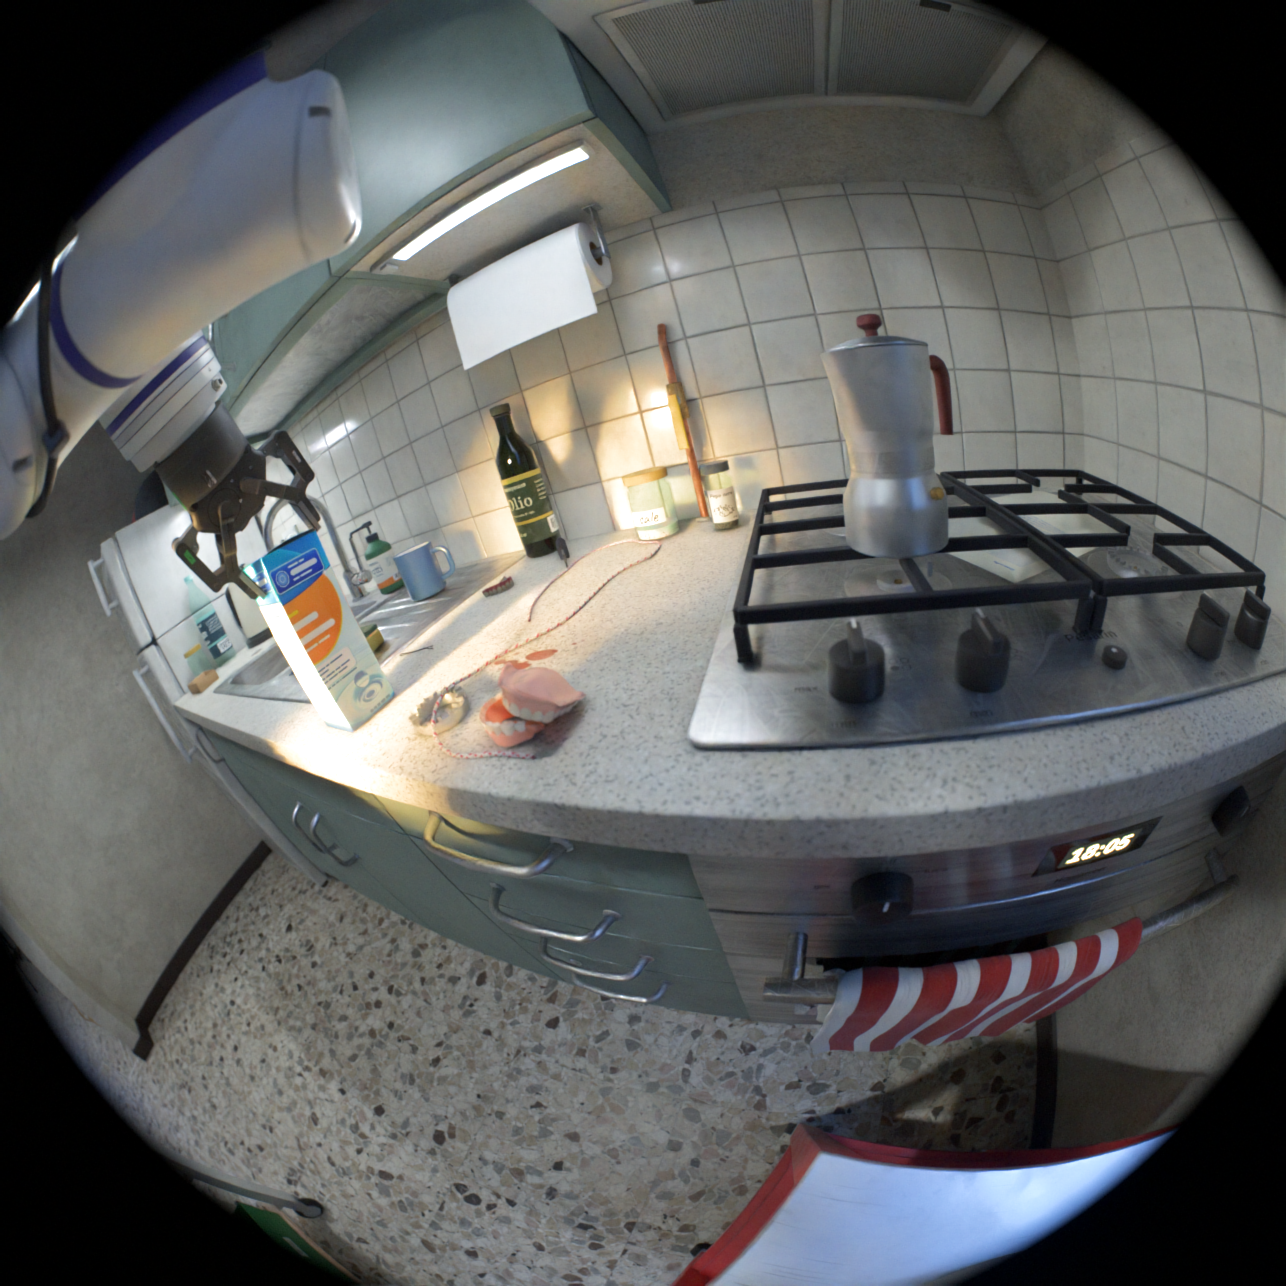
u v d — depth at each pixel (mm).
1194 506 222
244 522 246
